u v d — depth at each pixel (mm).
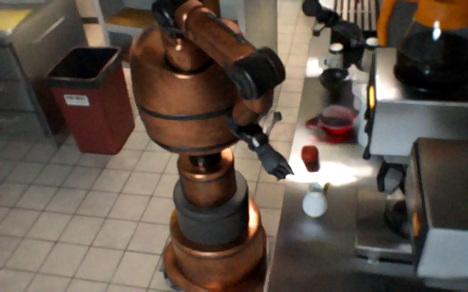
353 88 1761
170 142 1471
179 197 1802
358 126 1694
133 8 3621
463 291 1141
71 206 2752
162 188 2819
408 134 956
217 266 1842
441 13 849
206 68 1286
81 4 4647
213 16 1059
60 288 2302
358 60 2070
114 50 3004
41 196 2839
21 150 3222
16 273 2393
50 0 2951
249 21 3040
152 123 1446
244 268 1914
